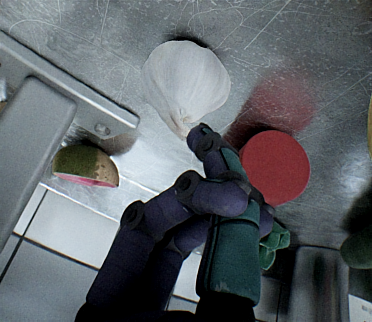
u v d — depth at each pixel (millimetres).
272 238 415
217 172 92
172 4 156
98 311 71
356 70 142
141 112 277
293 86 170
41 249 428
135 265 81
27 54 258
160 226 87
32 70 260
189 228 92
